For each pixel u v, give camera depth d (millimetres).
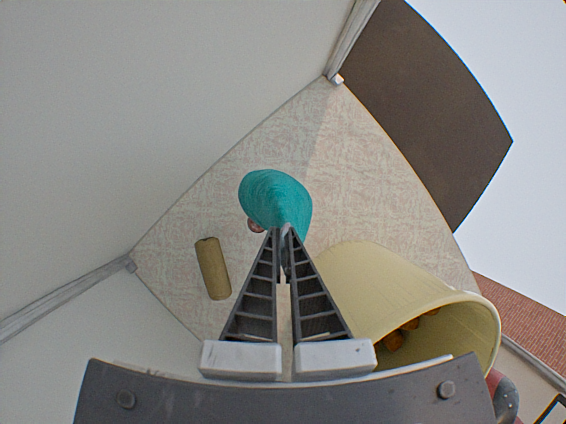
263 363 66
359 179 485
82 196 176
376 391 52
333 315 86
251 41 186
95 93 105
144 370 63
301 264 108
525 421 195
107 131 144
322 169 482
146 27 94
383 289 264
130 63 109
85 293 326
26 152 84
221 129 341
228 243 492
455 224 1351
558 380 186
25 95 60
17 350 137
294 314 86
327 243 496
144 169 249
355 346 70
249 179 274
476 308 241
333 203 489
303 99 467
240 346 70
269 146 475
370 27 1215
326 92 466
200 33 132
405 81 1256
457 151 1305
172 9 95
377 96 1264
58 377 172
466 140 1299
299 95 466
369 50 1233
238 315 84
